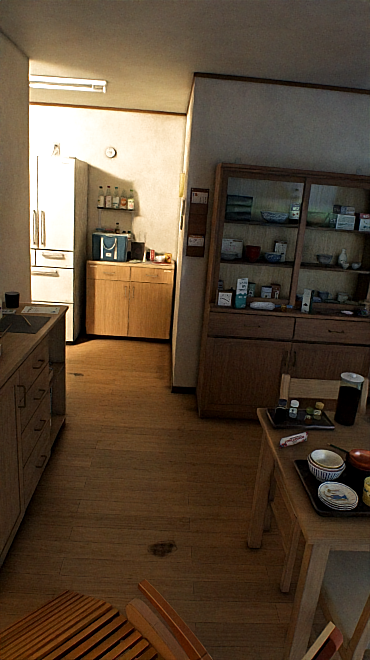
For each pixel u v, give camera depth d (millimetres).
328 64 2831
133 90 4056
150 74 3449
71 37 2689
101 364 4537
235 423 3561
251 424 3564
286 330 3387
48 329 2563
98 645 1432
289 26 2262
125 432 3303
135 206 5314
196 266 3709
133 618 1515
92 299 5106
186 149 4396
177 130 5089
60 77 3728
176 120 5058
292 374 3491
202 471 2906
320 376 3510
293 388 2239
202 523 2438
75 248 4761
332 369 3496
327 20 2140
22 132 3193
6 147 2907
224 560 2194
